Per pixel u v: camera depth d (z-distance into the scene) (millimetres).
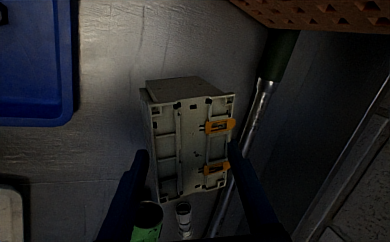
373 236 285
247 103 327
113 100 250
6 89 204
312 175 323
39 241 303
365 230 294
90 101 241
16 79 203
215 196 403
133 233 267
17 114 196
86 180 286
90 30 210
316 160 318
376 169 287
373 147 295
